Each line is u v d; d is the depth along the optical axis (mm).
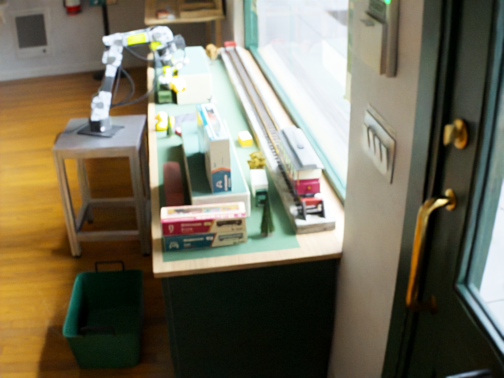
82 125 2917
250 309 2007
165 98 3178
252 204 2213
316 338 2119
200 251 1952
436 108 1123
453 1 1002
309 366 2183
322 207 2047
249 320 2030
